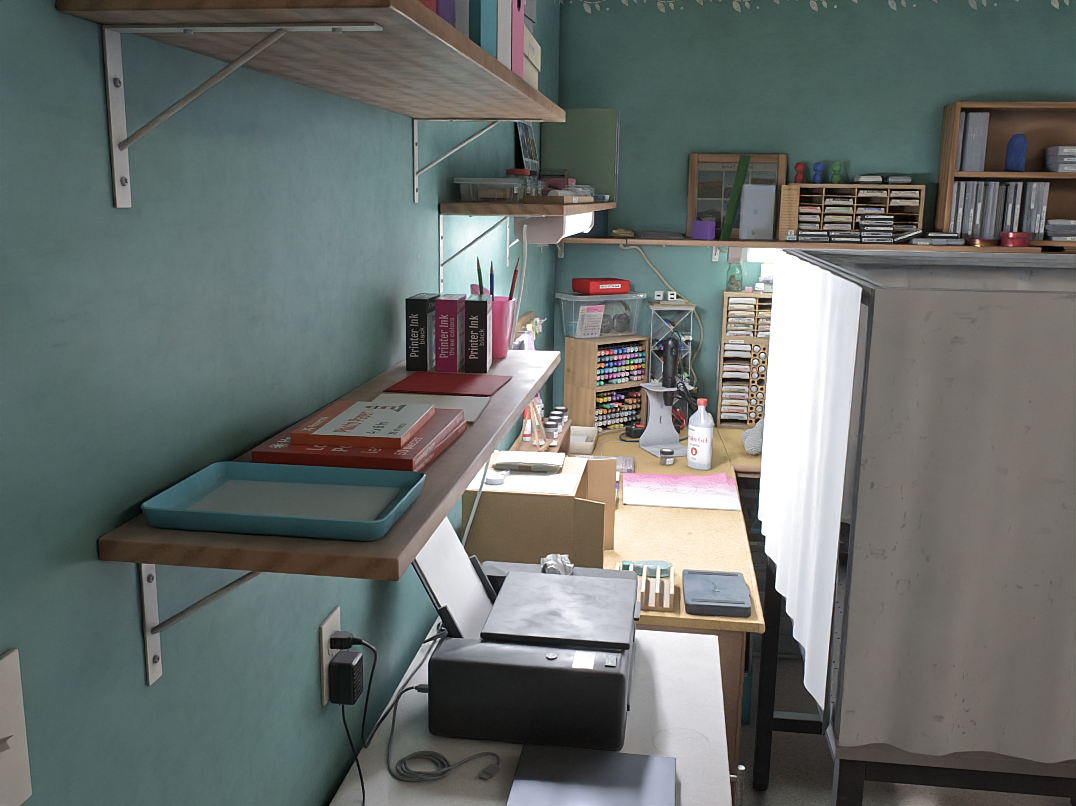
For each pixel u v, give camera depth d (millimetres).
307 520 799
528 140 2846
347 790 1388
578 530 1997
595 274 3710
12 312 688
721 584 2090
